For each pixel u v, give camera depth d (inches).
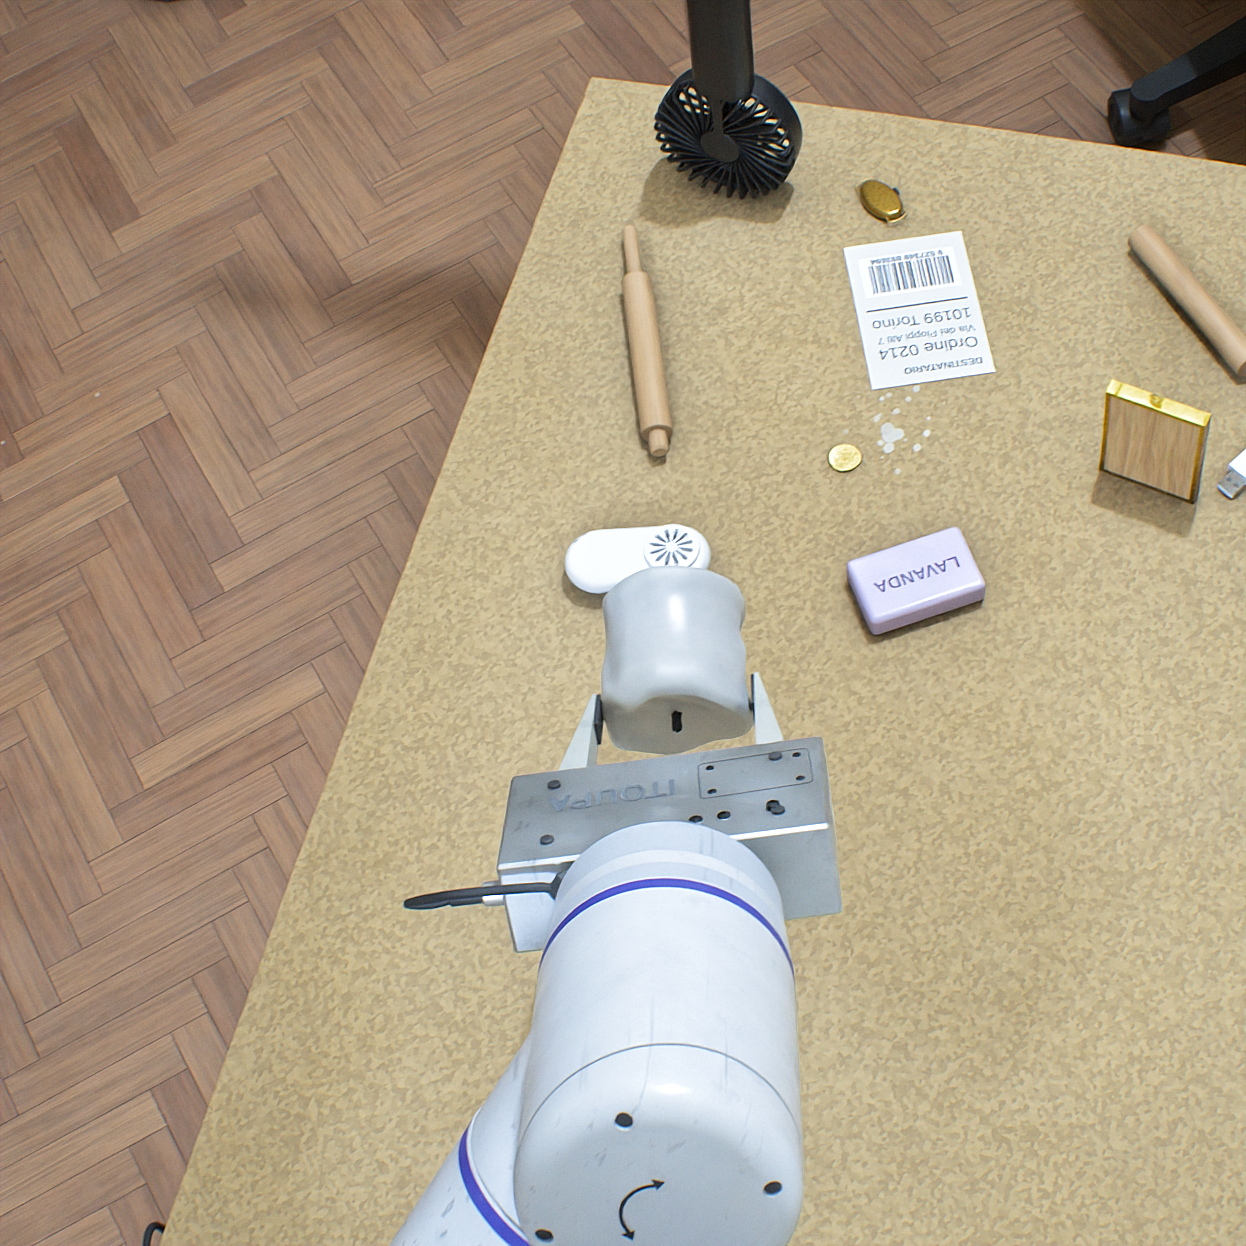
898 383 54.67
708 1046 30.23
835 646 51.24
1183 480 51.43
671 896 33.60
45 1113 79.12
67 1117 78.95
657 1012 30.80
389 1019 47.91
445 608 52.97
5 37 107.89
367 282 96.78
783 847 37.12
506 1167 32.03
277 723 86.22
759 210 57.97
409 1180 46.02
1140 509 52.11
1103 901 47.34
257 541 90.61
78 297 98.44
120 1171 77.69
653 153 59.39
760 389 55.08
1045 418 53.70
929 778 49.30
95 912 83.01
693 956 32.17
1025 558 51.81
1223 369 53.83
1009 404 54.02
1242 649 49.95
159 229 99.90
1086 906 47.33
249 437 93.32
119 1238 76.42
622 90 60.69
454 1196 32.83
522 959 48.27
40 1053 80.35
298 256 98.02
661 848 35.14
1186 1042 45.53
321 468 92.08
